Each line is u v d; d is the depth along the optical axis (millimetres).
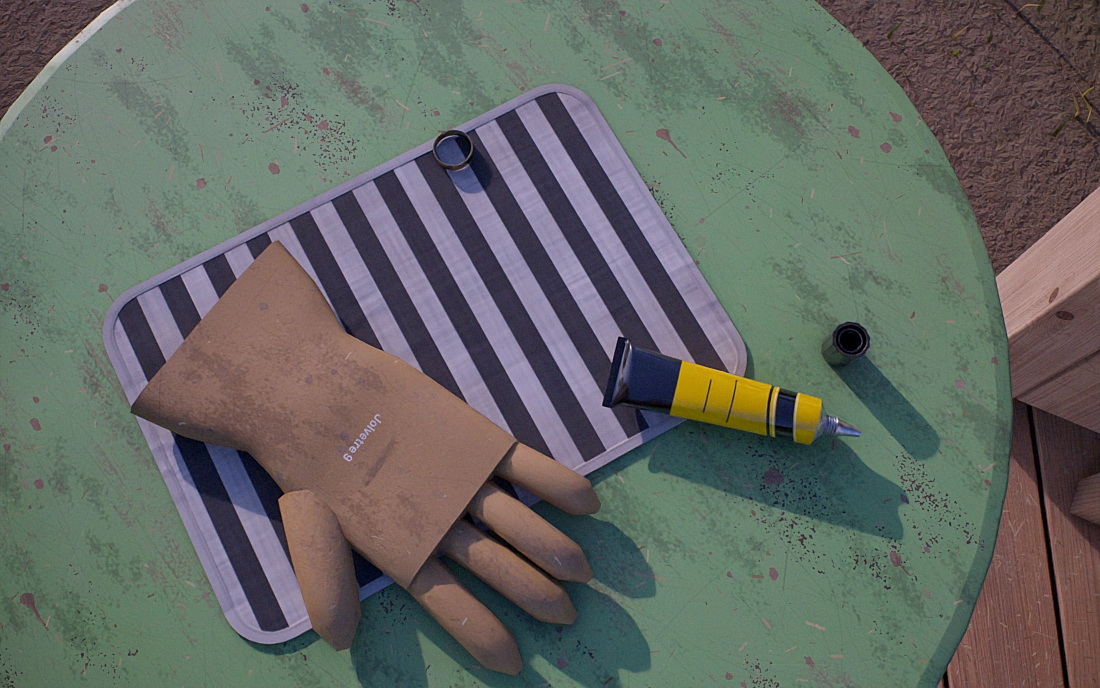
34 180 584
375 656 512
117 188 582
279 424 517
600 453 535
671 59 600
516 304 558
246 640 514
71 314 562
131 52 606
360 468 512
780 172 580
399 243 569
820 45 602
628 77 598
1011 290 1163
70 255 571
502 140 585
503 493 513
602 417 541
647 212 572
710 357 549
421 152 583
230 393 522
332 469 514
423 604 503
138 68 603
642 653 510
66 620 518
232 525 527
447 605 498
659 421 540
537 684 507
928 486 531
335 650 513
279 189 581
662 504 530
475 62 601
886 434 539
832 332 533
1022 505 1249
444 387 546
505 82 598
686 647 511
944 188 576
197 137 590
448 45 605
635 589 519
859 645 510
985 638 1207
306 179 582
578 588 519
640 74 598
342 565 501
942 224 571
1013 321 1107
